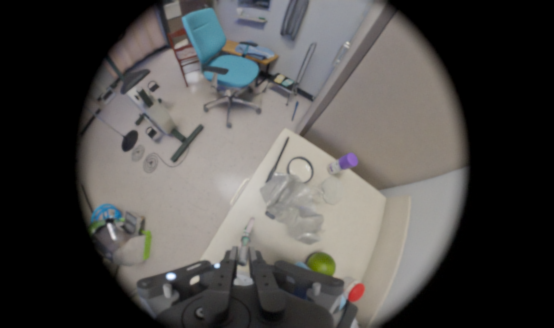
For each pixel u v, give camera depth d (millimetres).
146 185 943
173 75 1500
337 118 298
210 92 1472
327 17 700
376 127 246
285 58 1341
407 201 261
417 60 87
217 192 1091
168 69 1541
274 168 308
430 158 184
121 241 459
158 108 798
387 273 186
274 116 1498
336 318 60
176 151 1072
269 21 960
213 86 849
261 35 1161
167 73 1502
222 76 885
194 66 1637
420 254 143
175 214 935
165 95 1341
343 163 277
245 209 273
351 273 249
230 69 946
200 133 1252
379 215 328
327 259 207
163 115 867
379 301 142
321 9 651
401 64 113
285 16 792
